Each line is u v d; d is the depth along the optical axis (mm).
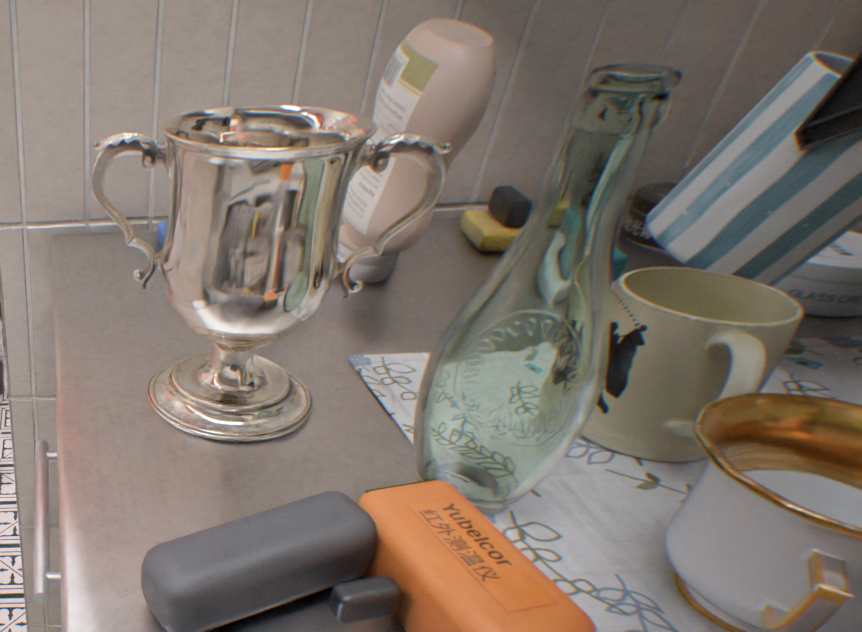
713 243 393
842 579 229
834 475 281
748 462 292
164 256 386
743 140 377
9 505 1688
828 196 356
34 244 741
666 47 629
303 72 643
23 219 727
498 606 248
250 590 280
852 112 334
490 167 690
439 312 528
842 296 482
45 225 731
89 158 691
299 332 513
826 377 429
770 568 252
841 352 453
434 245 639
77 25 623
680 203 406
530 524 337
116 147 369
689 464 368
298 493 366
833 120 340
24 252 748
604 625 287
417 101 466
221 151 318
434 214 718
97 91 654
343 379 456
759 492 240
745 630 278
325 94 653
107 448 406
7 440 1912
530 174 694
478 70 444
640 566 312
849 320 488
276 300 355
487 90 450
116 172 697
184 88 652
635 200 615
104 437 415
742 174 376
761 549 253
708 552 270
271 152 310
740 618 269
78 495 373
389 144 337
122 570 327
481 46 450
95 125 671
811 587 231
